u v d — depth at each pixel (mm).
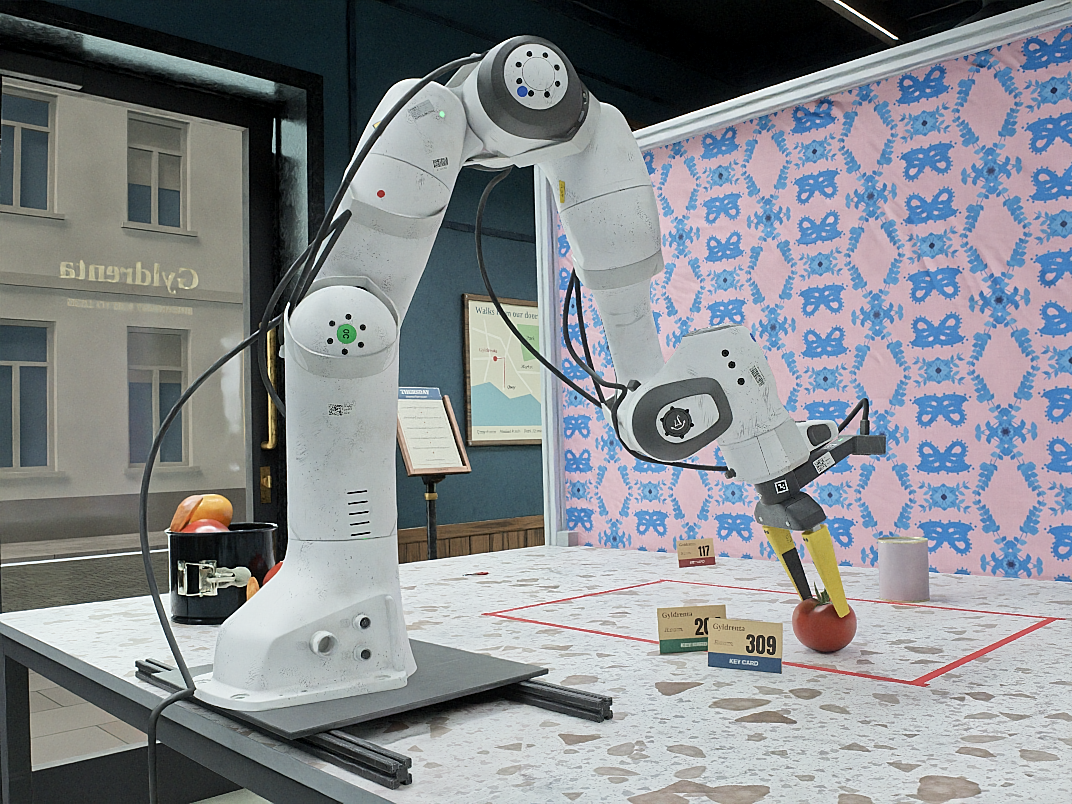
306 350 859
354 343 861
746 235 1995
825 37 4522
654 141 2126
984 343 1635
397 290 1008
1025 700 871
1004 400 1610
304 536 929
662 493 2153
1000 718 820
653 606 1456
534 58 943
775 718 853
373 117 987
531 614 1420
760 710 880
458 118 993
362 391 891
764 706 893
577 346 2351
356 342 862
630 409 1075
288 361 903
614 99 4200
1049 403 1556
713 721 851
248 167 3163
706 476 2065
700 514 2076
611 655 1131
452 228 3500
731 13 4433
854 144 1816
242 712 826
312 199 3089
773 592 1547
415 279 1009
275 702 837
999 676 962
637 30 4303
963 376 1662
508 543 3619
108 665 1134
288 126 3169
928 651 1088
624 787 694
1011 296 1602
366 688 883
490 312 3605
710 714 873
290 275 939
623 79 4252
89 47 2681
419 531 3323
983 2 2557
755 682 982
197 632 1337
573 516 2356
